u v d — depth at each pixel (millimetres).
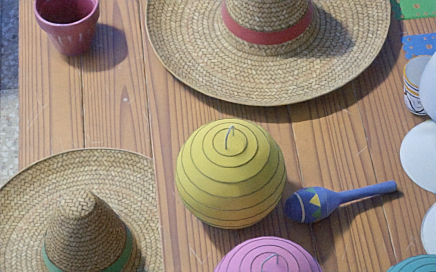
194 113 1907
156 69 1972
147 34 1979
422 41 1996
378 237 1742
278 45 1965
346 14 2043
